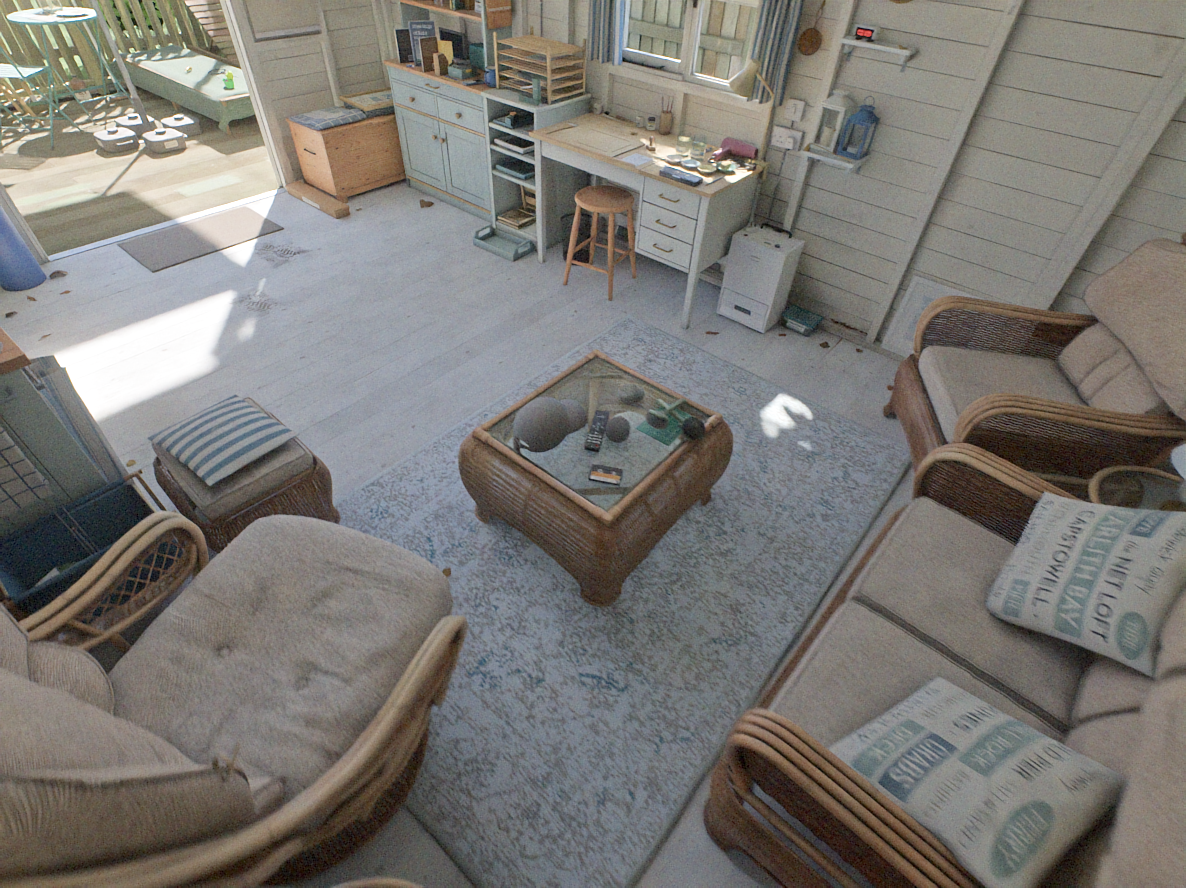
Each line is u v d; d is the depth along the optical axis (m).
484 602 2.023
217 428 1.927
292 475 1.965
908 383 2.571
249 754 1.219
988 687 1.450
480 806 1.592
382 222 4.019
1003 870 0.997
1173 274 2.027
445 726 1.733
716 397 2.854
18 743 0.756
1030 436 2.062
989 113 2.421
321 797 1.003
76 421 1.678
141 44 5.934
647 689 1.837
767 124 2.900
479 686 1.820
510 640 1.930
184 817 0.790
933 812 1.100
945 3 2.334
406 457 2.484
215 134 5.044
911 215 2.792
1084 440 2.045
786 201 3.132
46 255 3.439
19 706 0.841
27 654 1.177
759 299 3.151
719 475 2.198
